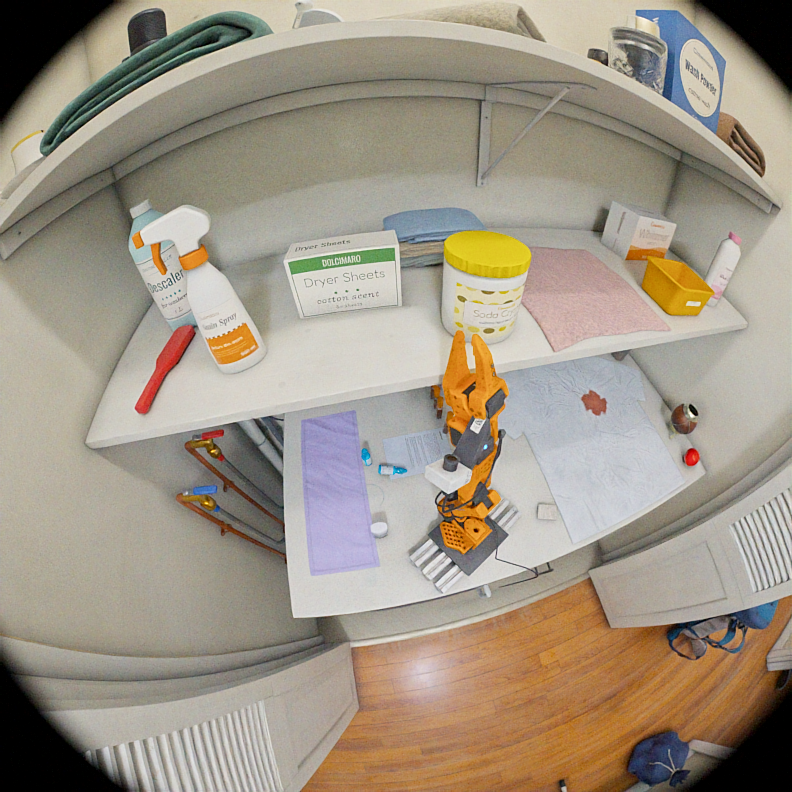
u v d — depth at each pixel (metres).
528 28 0.157
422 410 0.918
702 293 0.405
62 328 0.277
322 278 0.411
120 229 0.411
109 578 0.277
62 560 0.192
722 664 0.600
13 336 0.165
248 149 0.433
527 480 0.761
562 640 1.071
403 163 0.537
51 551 0.177
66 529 0.224
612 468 0.754
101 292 0.378
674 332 0.432
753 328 0.468
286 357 0.407
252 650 0.582
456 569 0.604
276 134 0.427
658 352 0.896
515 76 0.268
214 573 0.607
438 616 1.227
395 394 0.960
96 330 0.370
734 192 0.373
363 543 0.675
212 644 0.462
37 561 0.143
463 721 0.850
